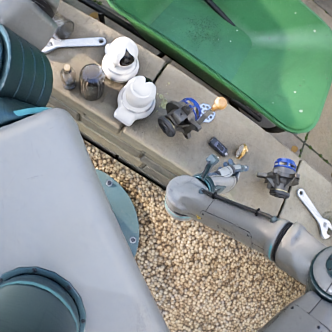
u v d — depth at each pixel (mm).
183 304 1166
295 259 360
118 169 1191
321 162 1568
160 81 794
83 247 177
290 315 287
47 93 276
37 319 103
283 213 823
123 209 1125
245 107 1222
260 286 1260
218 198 501
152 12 1057
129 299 178
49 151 181
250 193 807
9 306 103
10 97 224
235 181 683
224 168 672
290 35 1089
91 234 179
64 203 178
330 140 1613
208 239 1235
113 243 183
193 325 1161
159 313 190
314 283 307
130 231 1118
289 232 389
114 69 709
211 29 1130
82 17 769
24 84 234
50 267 170
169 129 683
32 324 96
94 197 185
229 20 1154
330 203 875
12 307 103
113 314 174
